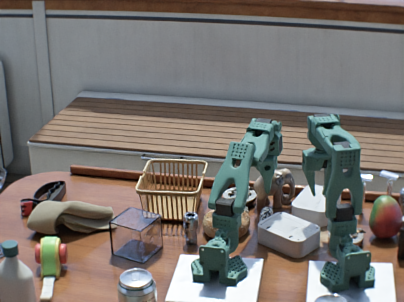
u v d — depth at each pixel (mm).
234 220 1545
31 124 3688
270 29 3228
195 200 1873
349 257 1447
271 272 1583
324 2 3109
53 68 3548
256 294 1483
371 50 3150
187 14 3294
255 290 1495
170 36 3350
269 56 3272
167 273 1591
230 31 3275
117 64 3461
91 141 3005
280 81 3300
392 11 3049
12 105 3677
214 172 2900
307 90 3285
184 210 1829
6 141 3638
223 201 1550
